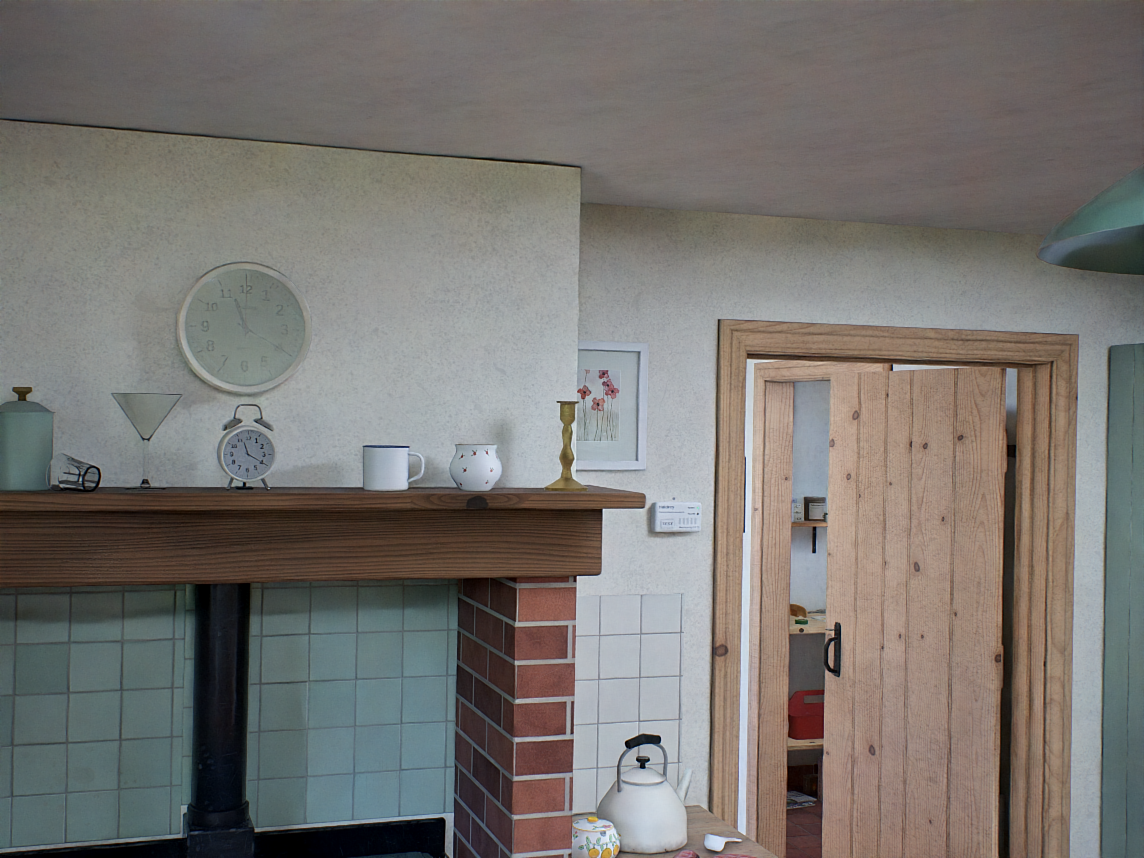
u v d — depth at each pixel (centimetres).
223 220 253.8
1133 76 199.2
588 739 323.4
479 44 187.8
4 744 283.2
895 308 349.4
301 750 302.2
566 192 274.8
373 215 262.6
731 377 333.0
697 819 320.6
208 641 281.7
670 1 167.1
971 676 385.6
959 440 392.1
